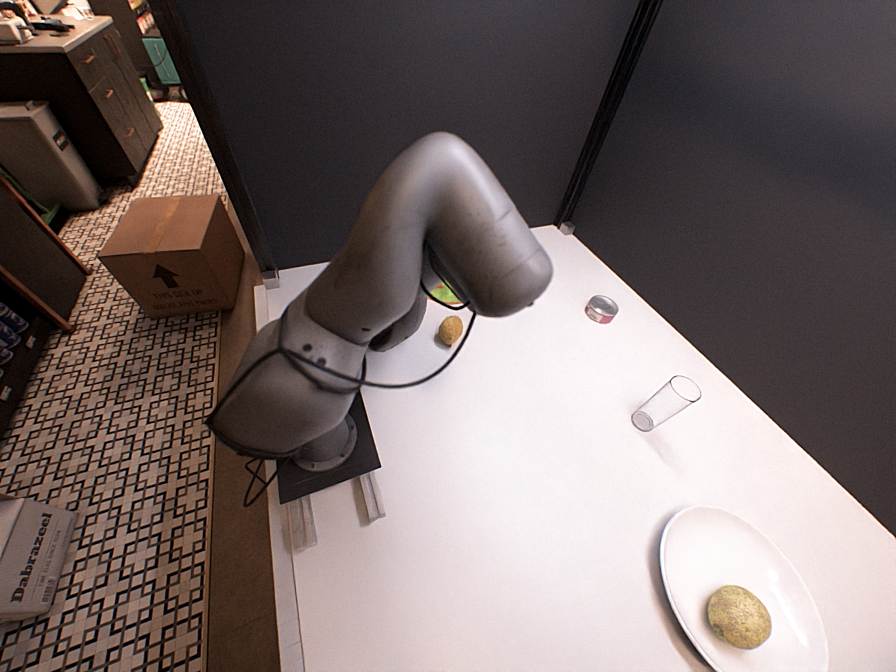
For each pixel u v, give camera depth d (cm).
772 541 61.0
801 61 60.3
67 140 217.9
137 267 154.2
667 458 70.2
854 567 59.1
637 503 63.5
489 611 50.8
